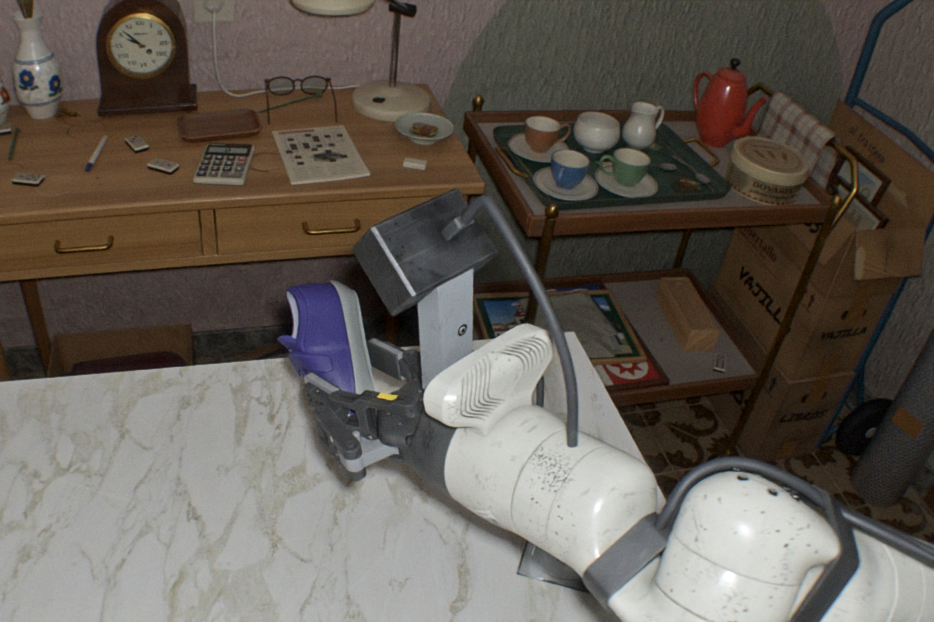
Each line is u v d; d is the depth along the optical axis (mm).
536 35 1735
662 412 2043
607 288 1974
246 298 2009
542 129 1555
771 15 1813
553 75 1805
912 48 1775
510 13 1691
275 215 1385
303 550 755
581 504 424
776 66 1905
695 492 388
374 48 1680
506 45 1736
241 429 867
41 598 687
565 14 1717
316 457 845
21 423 845
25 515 755
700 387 1703
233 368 939
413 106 1581
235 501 793
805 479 1890
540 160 1507
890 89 1865
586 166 1400
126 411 873
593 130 1525
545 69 1792
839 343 1705
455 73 1754
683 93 1903
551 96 1838
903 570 401
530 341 481
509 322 1806
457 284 471
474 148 1692
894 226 1622
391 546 767
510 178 1428
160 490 795
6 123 1487
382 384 936
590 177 1471
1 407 860
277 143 1463
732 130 1597
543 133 1494
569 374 430
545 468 445
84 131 1473
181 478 809
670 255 2222
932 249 1790
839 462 1939
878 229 1507
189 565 731
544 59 1776
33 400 873
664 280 1914
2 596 684
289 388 921
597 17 1736
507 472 458
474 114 1628
